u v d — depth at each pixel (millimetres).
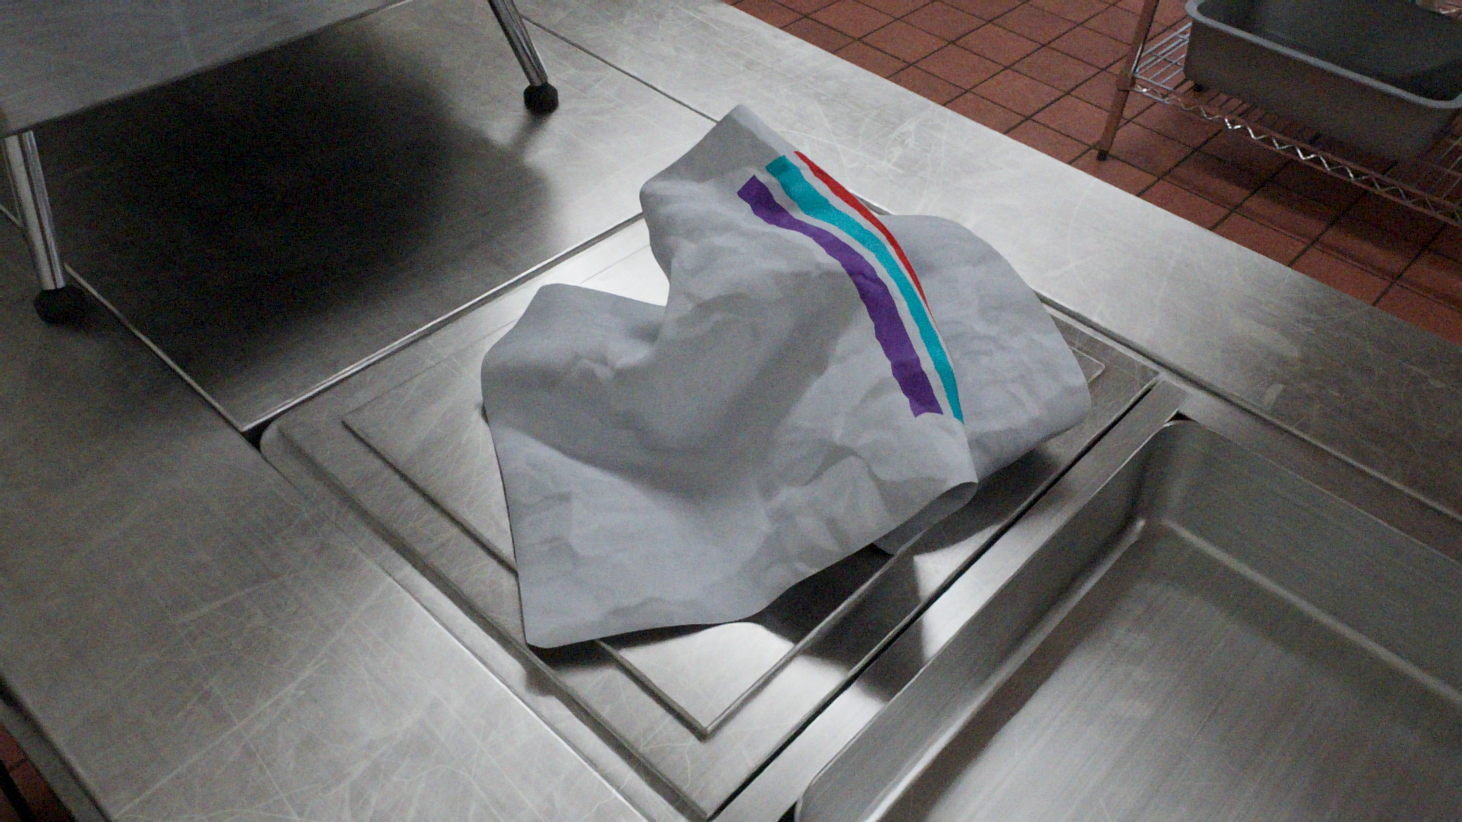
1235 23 2402
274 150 682
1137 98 2633
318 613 456
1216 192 2374
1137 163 2437
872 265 489
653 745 420
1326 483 537
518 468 496
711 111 742
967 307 550
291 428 521
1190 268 650
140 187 649
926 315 485
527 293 598
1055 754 500
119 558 470
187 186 652
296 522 487
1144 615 555
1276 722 518
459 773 412
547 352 518
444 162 684
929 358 466
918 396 451
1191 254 660
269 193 652
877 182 695
